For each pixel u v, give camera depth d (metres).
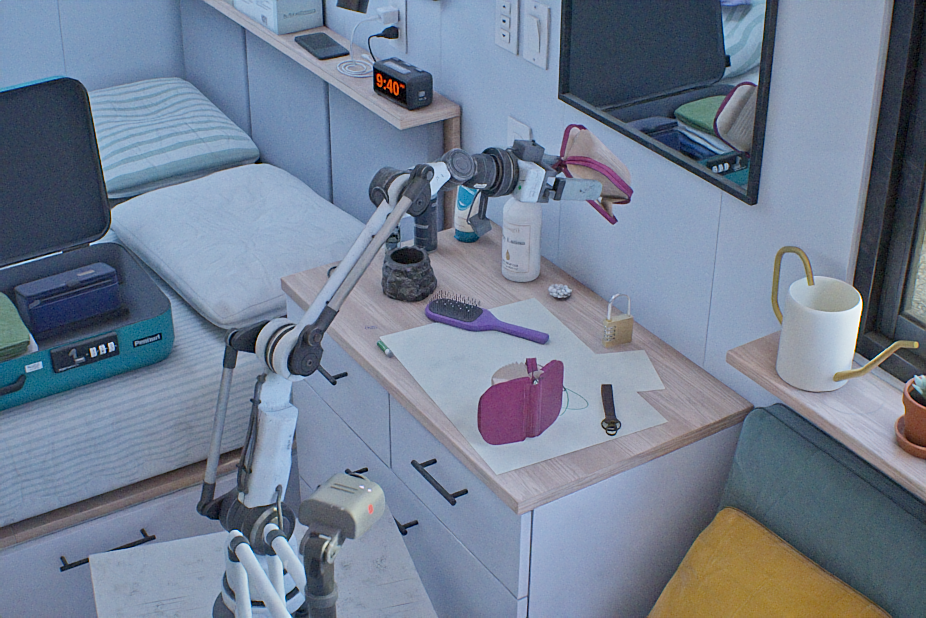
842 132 1.805
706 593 1.940
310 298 2.412
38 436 2.465
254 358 2.673
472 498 2.062
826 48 1.787
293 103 3.195
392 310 2.376
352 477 1.387
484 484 2.014
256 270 2.715
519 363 2.230
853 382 1.855
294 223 2.909
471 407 2.122
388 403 2.234
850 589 1.846
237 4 3.148
